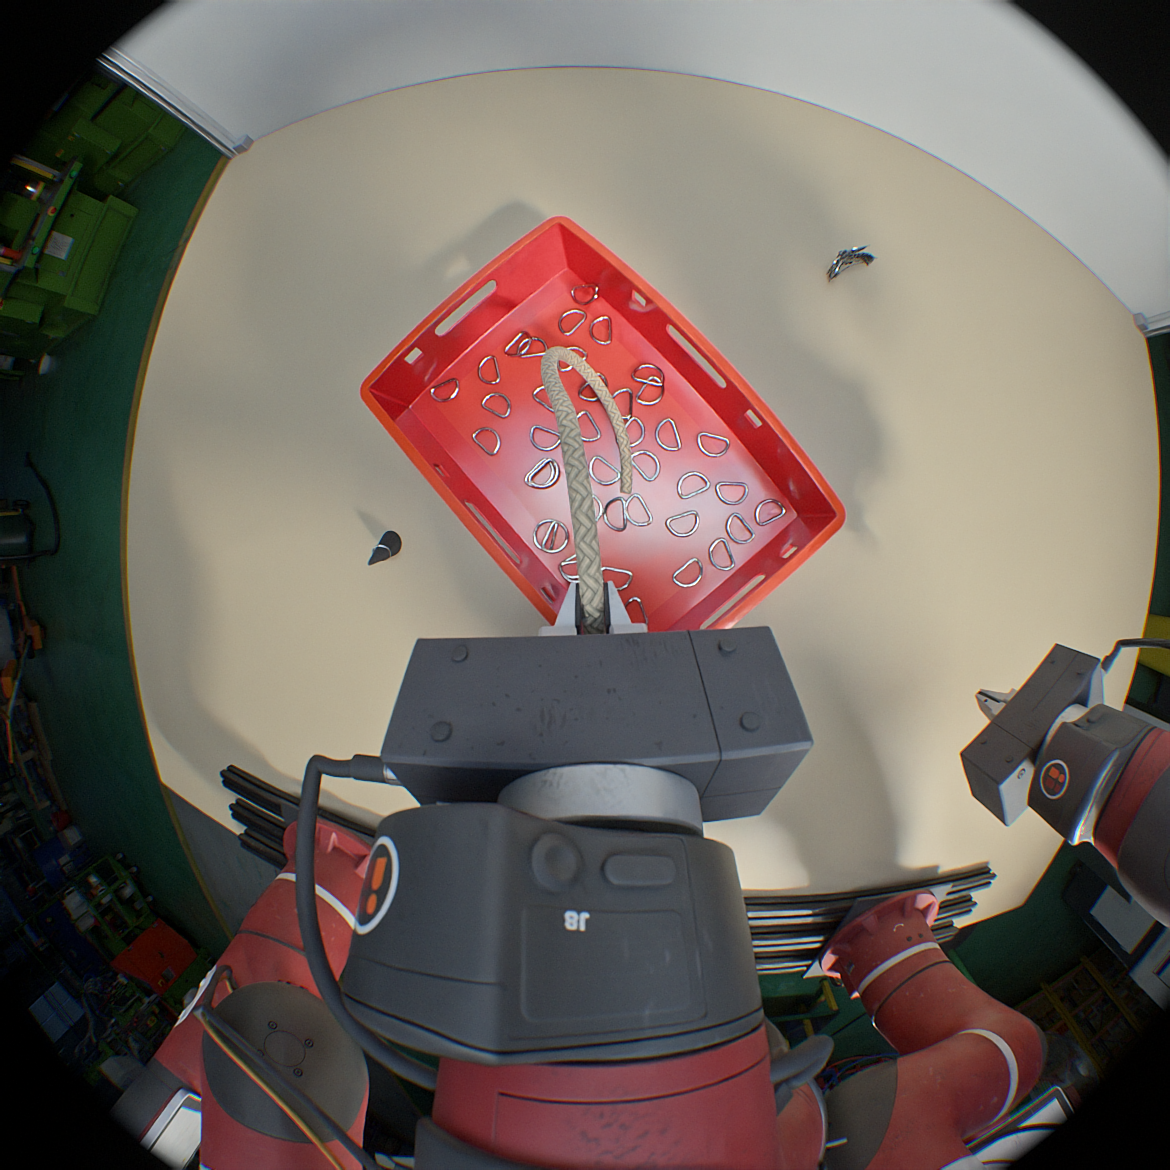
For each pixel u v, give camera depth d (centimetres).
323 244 38.0
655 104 32.3
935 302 33.7
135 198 104.9
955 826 42.4
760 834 44.1
